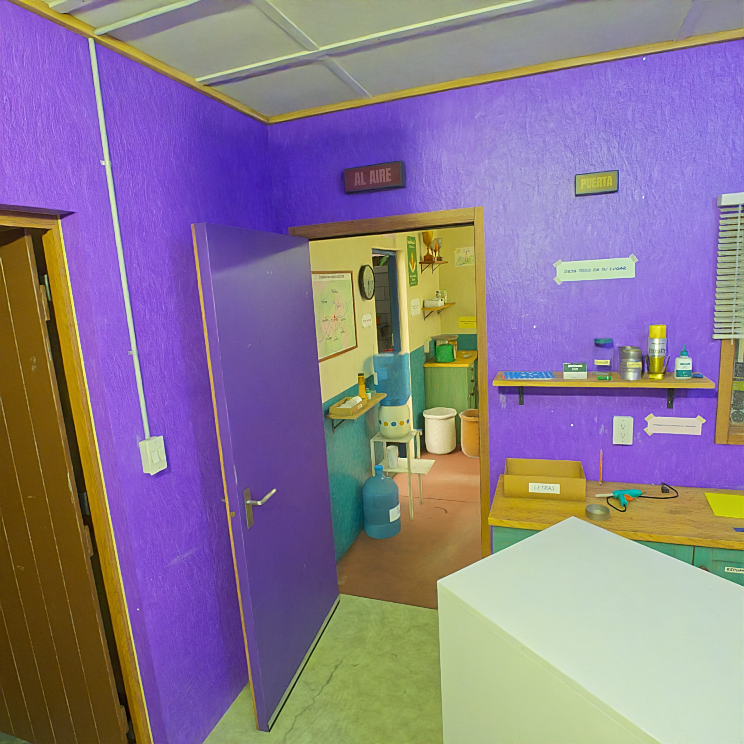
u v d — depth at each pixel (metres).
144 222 1.690
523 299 2.164
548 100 1.981
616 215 1.979
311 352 2.469
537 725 1.154
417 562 3.170
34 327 1.516
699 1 1.501
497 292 2.196
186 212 1.885
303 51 1.718
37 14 1.312
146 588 1.702
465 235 5.807
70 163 1.423
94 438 1.605
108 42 1.502
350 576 3.064
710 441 2.020
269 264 2.055
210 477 2.026
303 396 2.372
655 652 1.095
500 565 1.474
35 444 1.617
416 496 4.133
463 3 1.470
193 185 1.920
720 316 1.890
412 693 2.158
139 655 1.745
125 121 1.607
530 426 2.261
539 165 2.039
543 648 1.134
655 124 1.873
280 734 1.993
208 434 2.014
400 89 2.129
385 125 2.218
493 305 2.212
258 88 2.017
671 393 2.032
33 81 1.313
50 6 1.315
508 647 1.201
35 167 1.324
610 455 2.166
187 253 1.892
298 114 2.314
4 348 1.575
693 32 1.726
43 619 1.788
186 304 1.889
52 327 1.782
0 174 1.238
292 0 1.398
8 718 1.999
